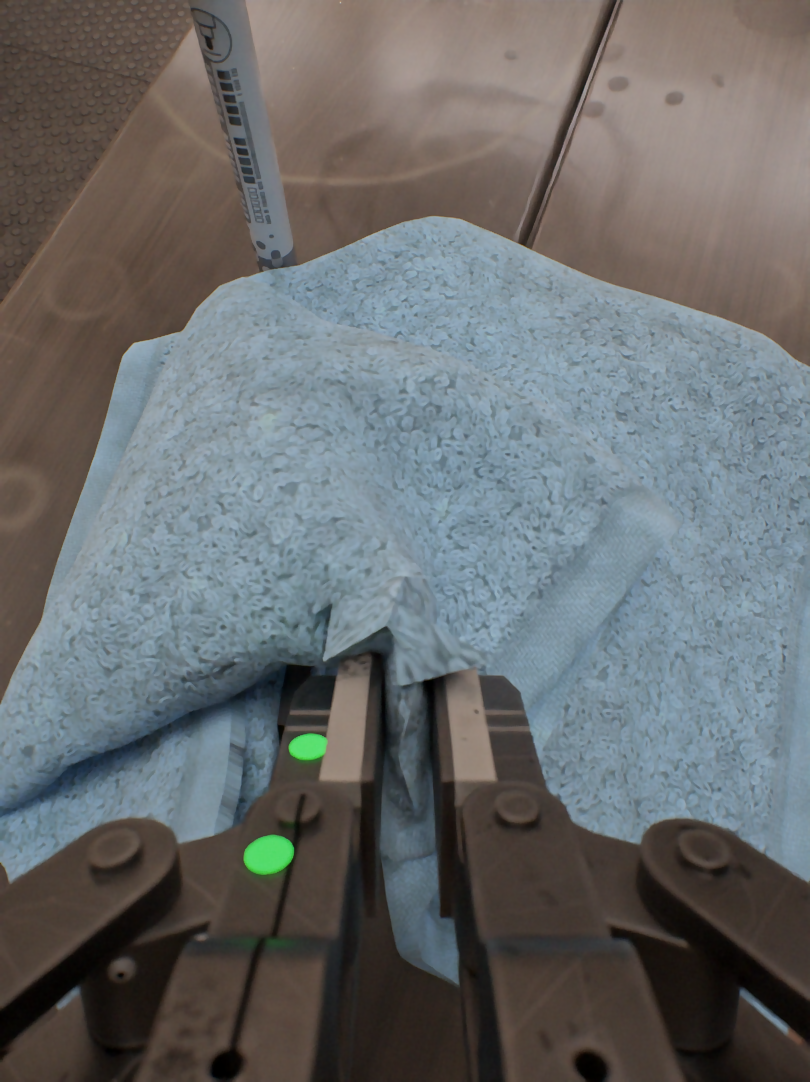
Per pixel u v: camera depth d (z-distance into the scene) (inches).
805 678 6.35
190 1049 2.06
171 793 5.26
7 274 54.77
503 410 5.38
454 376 5.47
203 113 9.48
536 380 6.60
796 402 6.75
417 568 4.72
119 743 5.22
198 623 4.62
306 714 4.29
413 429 5.36
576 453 5.26
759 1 10.11
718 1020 2.95
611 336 6.90
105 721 5.05
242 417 5.08
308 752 3.91
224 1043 2.07
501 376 6.63
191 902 3.01
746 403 6.74
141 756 5.68
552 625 4.99
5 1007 2.41
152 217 8.83
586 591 4.99
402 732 4.33
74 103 61.46
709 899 2.77
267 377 5.29
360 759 3.62
